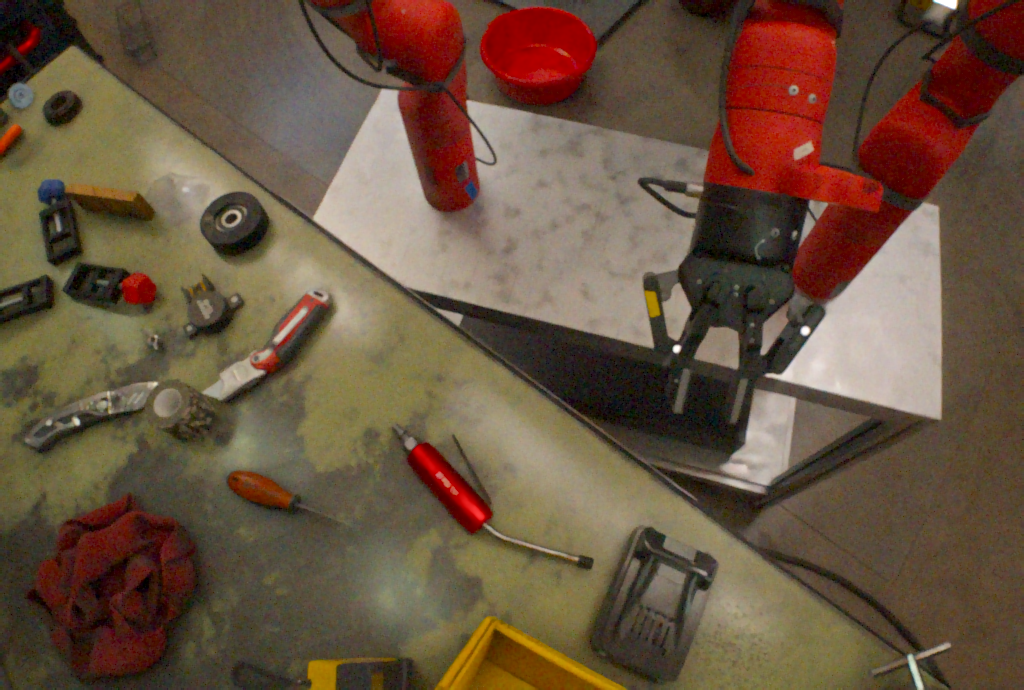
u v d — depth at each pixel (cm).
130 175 74.3
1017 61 48.4
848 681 51.0
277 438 60.2
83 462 59.0
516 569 55.2
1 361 63.6
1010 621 137.4
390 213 94.1
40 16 102.7
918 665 51.8
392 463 59.2
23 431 60.3
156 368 63.3
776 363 43.7
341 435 60.4
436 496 56.6
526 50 215.5
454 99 72.3
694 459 140.0
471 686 50.7
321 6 53.5
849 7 228.4
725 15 224.5
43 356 63.9
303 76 211.6
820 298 87.7
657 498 57.8
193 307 64.0
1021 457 154.4
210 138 200.3
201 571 54.9
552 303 87.6
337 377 62.9
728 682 51.2
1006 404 160.7
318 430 60.6
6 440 59.8
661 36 219.1
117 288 65.4
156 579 49.8
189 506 57.4
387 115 102.5
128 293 63.6
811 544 146.4
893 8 229.1
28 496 57.4
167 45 221.1
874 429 92.2
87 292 67.2
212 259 68.9
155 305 66.5
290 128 201.4
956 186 191.8
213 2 231.2
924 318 86.6
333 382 62.7
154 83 212.5
